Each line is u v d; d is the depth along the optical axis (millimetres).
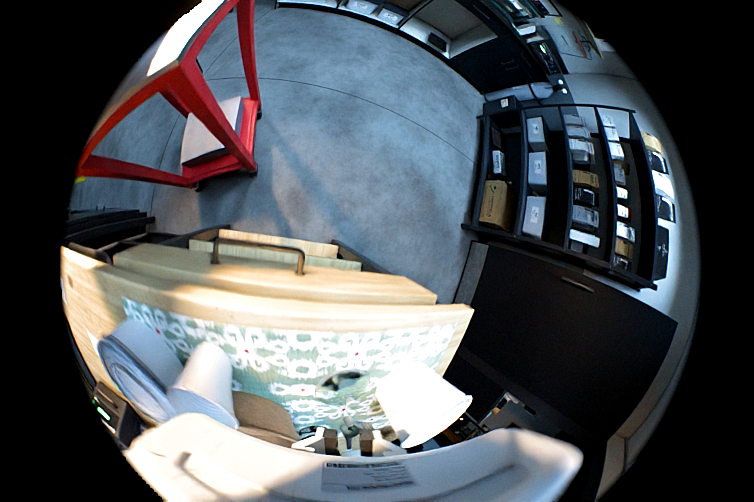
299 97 664
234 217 742
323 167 887
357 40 575
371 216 1095
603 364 368
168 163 391
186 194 541
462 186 1350
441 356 286
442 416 222
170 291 92
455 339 291
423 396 186
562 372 636
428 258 1378
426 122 1050
